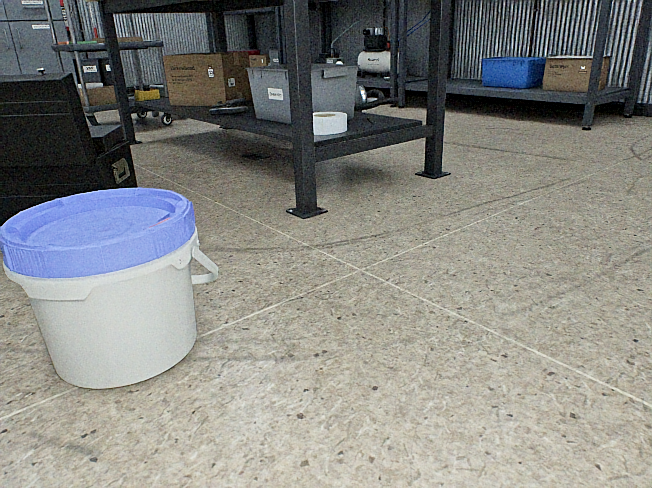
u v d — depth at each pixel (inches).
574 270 46.88
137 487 25.98
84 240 32.47
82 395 32.85
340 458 27.27
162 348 34.05
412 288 44.75
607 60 113.25
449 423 29.40
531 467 26.28
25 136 55.60
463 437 28.36
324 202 68.00
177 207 35.66
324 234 57.33
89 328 31.20
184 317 35.48
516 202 65.26
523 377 32.98
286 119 75.55
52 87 52.68
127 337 32.15
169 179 81.71
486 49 146.74
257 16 229.44
